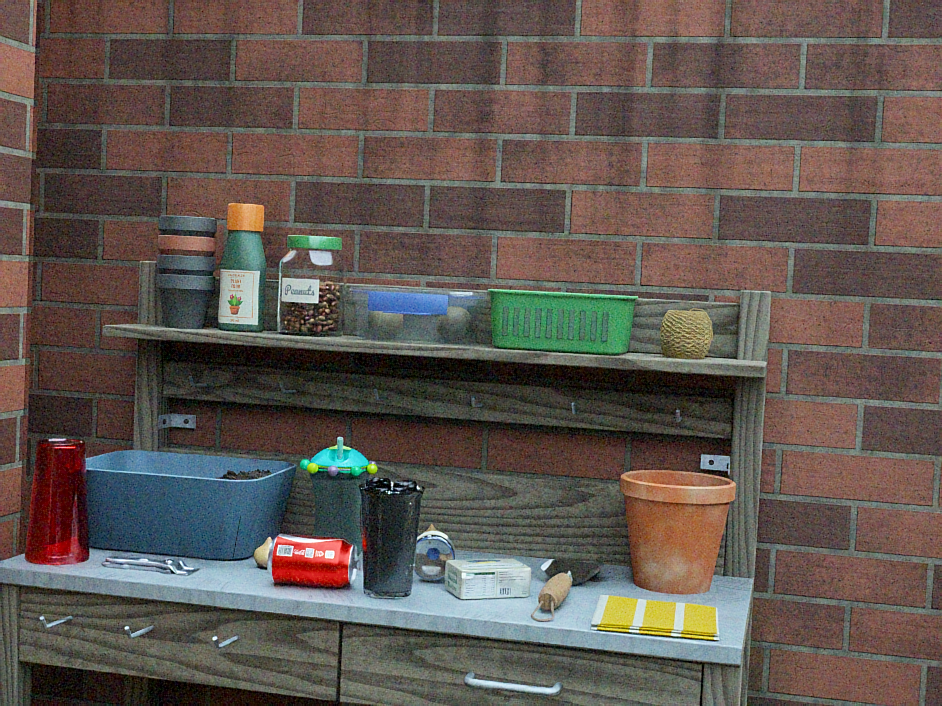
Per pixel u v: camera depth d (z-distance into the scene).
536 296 1.941
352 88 2.167
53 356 2.311
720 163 2.036
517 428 2.125
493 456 2.136
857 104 1.987
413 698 1.712
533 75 2.098
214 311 2.206
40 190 2.304
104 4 2.263
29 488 2.331
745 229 2.031
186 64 2.233
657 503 1.847
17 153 1.937
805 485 2.025
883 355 1.992
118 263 2.276
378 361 2.175
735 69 2.026
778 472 2.034
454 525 2.097
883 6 1.973
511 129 2.109
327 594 1.765
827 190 2.001
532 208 2.106
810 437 2.021
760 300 1.976
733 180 2.033
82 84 2.278
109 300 2.282
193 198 2.239
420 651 1.707
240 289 2.093
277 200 2.205
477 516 2.088
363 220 2.172
